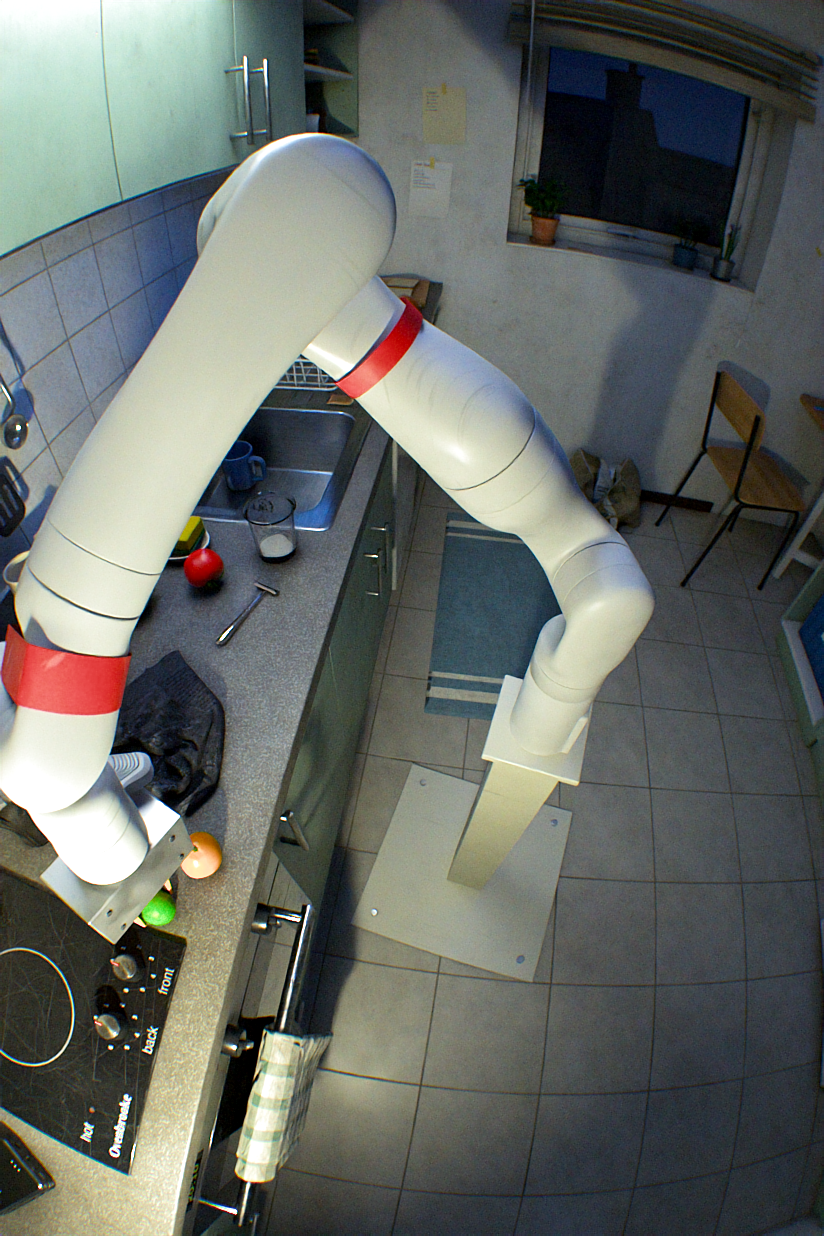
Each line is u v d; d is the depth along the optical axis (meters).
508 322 1.957
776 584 2.119
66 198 0.427
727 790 1.517
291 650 0.759
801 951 1.149
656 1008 1.110
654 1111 0.918
